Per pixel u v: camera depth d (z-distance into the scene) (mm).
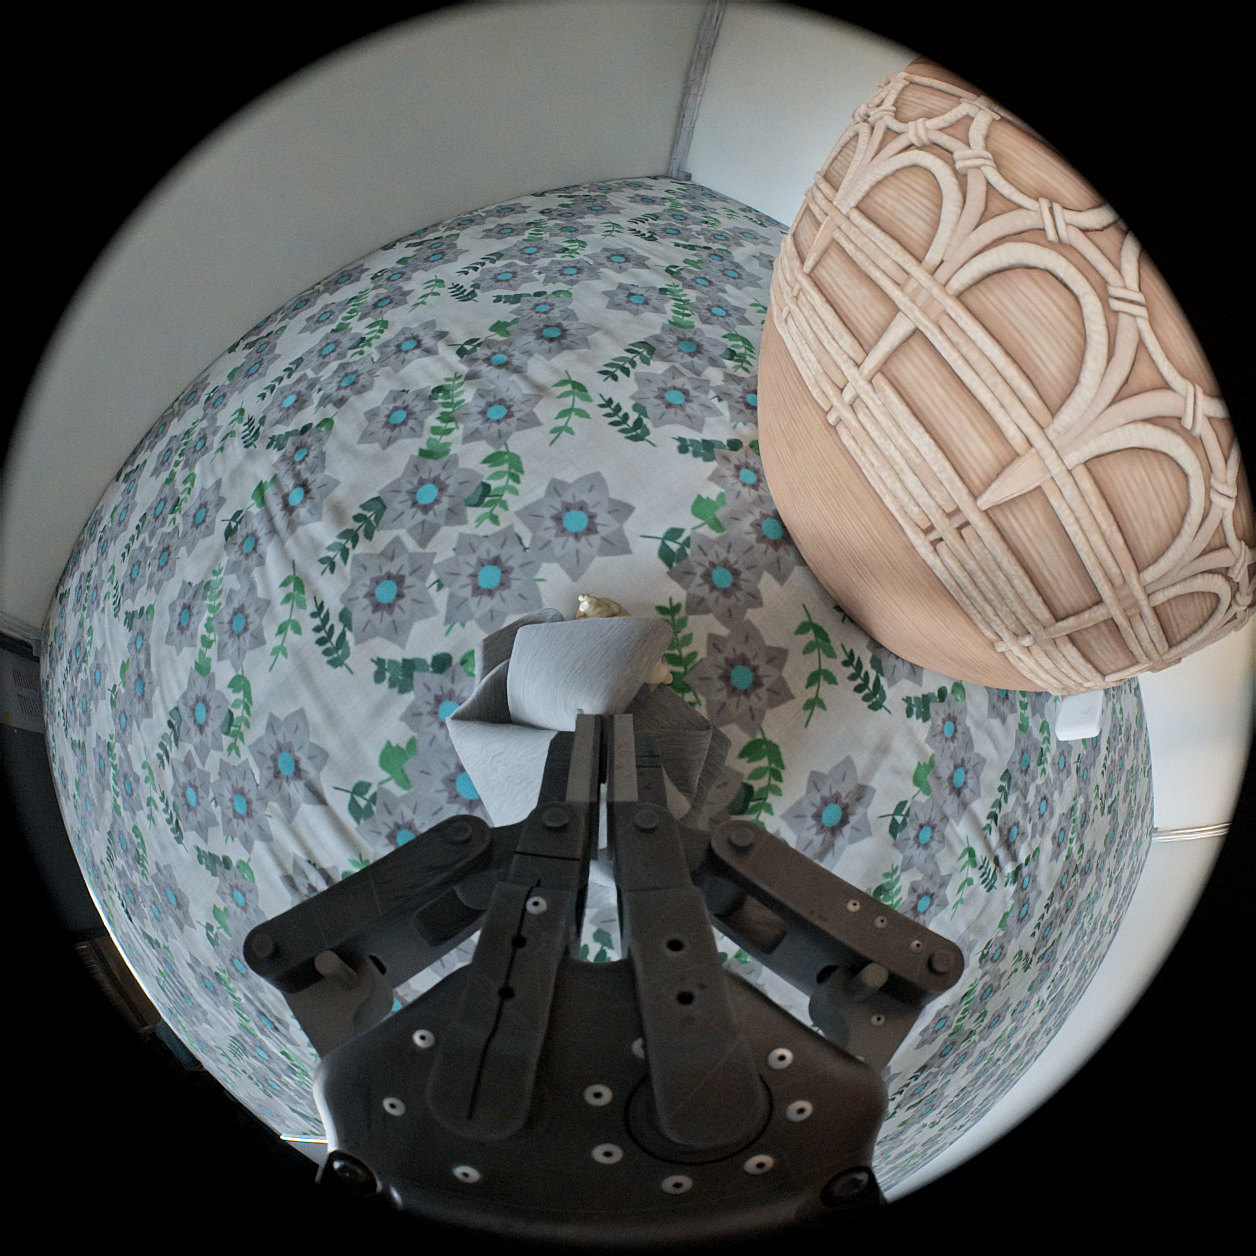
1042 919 186
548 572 222
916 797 211
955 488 100
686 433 255
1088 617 76
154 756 156
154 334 141
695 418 260
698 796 195
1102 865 203
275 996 126
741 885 66
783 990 173
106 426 147
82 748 127
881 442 118
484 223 325
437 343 260
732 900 71
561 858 68
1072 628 85
